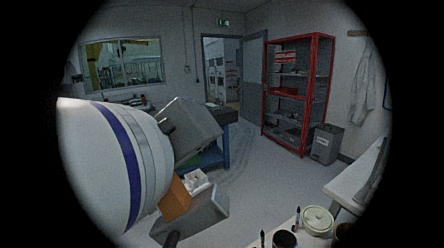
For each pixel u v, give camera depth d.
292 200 1.511
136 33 2.589
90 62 4.289
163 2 2.522
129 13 2.424
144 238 1.150
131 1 2.241
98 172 0.056
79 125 0.058
